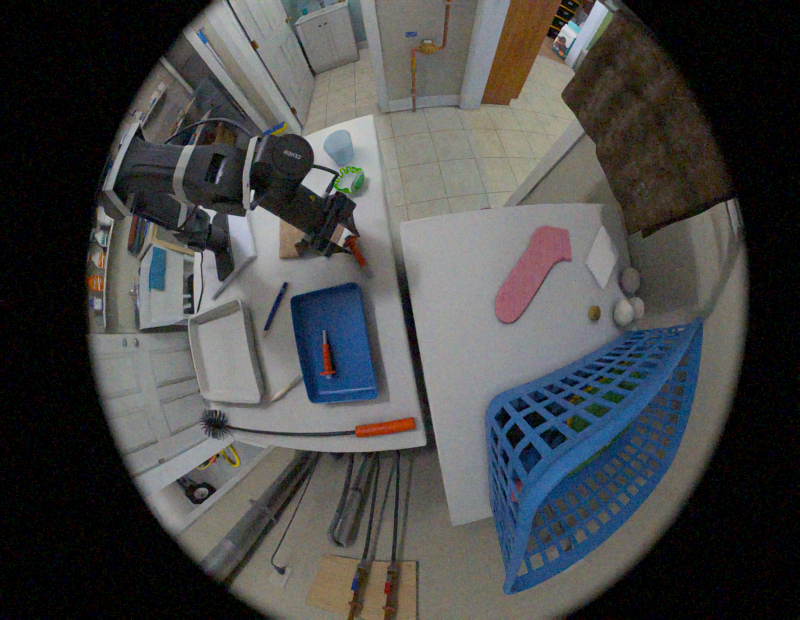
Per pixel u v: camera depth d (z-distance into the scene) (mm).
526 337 389
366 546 375
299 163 183
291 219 252
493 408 343
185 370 947
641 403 116
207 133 1188
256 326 392
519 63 973
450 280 398
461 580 230
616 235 405
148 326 542
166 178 87
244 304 376
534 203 949
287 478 664
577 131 478
